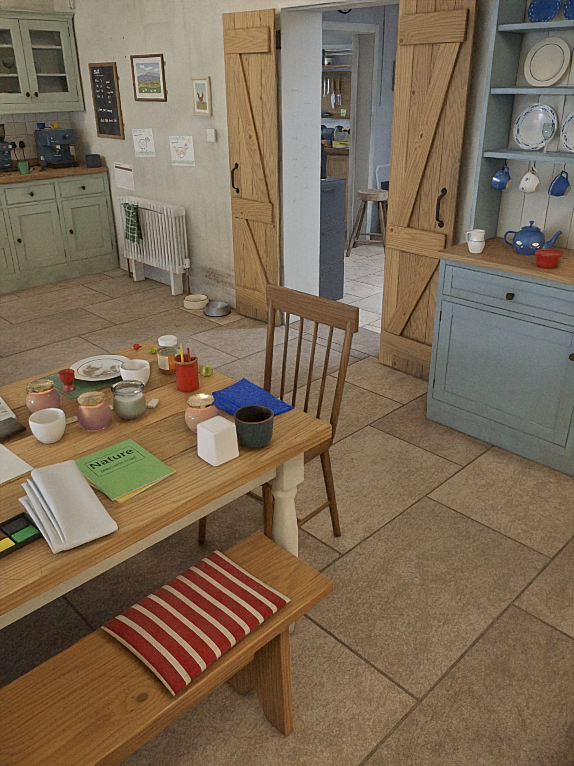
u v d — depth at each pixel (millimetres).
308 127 4164
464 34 2900
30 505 1367
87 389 1941
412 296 3576
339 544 2424
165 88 4713
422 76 3146
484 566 2307
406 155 3355
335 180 4665
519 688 1846
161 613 1473
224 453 1559
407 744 1695
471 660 1936
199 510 1584
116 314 4835
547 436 2833
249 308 4693
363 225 6700
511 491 2722
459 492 2720
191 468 1550
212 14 4143
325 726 1744
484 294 2846
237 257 4600
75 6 5230
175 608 1487
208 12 4163
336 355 4077
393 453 3007
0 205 5093
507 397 2926
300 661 1939
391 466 2907
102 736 1241
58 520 1303
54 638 2029
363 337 4354
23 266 5369
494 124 2865
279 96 3948
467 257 2830
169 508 1406
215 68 4279
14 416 1785
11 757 1204
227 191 4583
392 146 3404
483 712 1778
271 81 3873
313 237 4514
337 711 1785
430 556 2358
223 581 1565
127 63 4964
